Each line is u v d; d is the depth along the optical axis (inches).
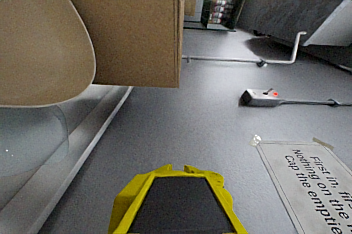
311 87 22.52
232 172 9.94
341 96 20.56
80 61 6.73
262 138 12.79
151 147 11.27
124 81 10.29
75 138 10.27
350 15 25.98
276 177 9.77
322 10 27.23
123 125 13.09
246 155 11.18
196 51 36.71
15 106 3.64
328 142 12.86
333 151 12.03
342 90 22.28
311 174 10.11
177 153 10.95
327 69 30.73
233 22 64.91
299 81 24.25
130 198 2.42
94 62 6.82
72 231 6.93
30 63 6.07
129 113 14.56
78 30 6.06
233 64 29.72
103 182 8.88
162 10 5.98
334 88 22.73
